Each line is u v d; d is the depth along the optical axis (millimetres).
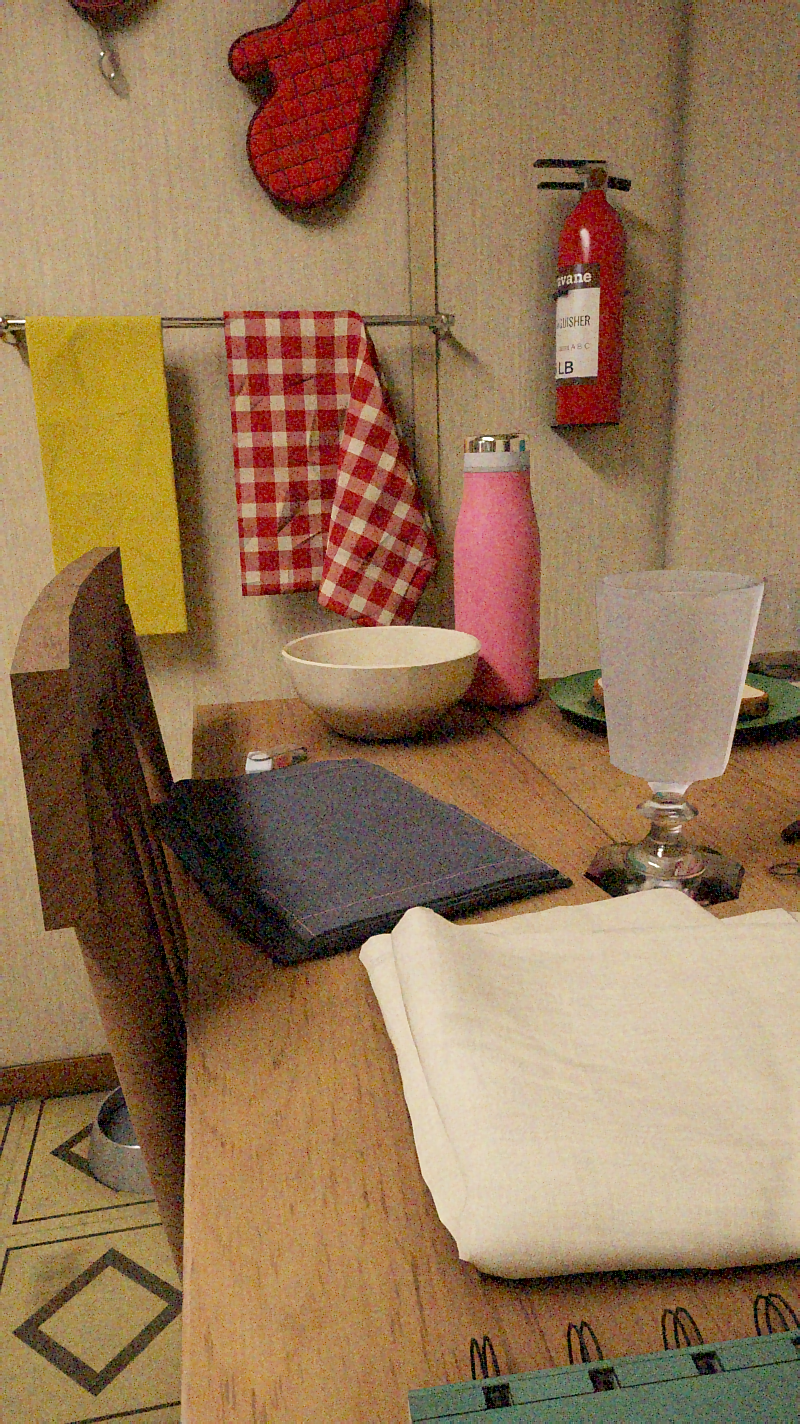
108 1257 1215
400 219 1300
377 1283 262
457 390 1371
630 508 1464
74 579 531
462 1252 254
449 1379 234
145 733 703
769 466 1199
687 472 1401
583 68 1295
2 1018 1480
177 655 1390
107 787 494
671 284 1390
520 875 474
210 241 1263
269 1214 286
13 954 1457
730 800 596
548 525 1446
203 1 1194
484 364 1369
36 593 1332
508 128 1296
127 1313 1135
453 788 631
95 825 345
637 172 1342
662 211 1362
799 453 1137
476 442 769
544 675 1506
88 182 1219
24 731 314
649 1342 242
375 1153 309
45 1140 1425
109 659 625
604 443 1431
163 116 1217
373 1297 257
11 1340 1105
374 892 459
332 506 1324
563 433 1415
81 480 1249
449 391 1369
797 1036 334
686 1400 208
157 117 1216
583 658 1511
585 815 581
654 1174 263
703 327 1326
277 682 1428
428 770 667
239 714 821
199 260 1266
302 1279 264
